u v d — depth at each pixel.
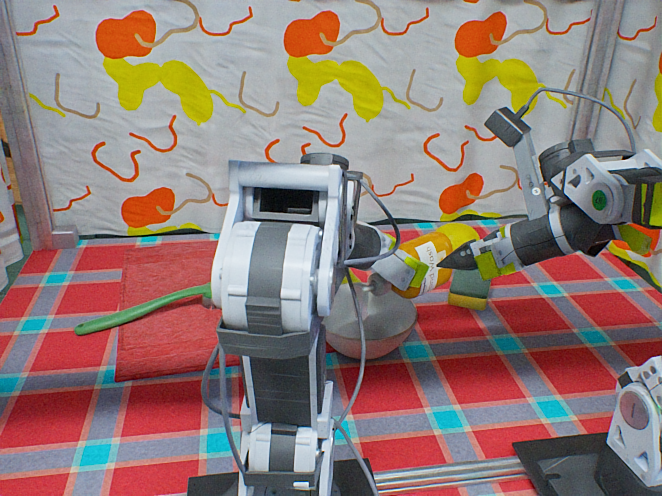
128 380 0.846
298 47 1.146
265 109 1.184
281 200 0.535
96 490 0.679
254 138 1.214
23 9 1.043
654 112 1.094
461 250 0.714
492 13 1.171
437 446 0.749
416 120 1.260
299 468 0.503
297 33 1.133
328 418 0.501
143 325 0.961
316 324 0.412
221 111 1.168
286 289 0.376
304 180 0.419
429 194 1.330
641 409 0.577
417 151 1.291
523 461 0.696
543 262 1.188
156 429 0.765
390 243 0.718
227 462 0.719
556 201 0.684
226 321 0.393
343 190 0.448
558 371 0.886
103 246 1.209
